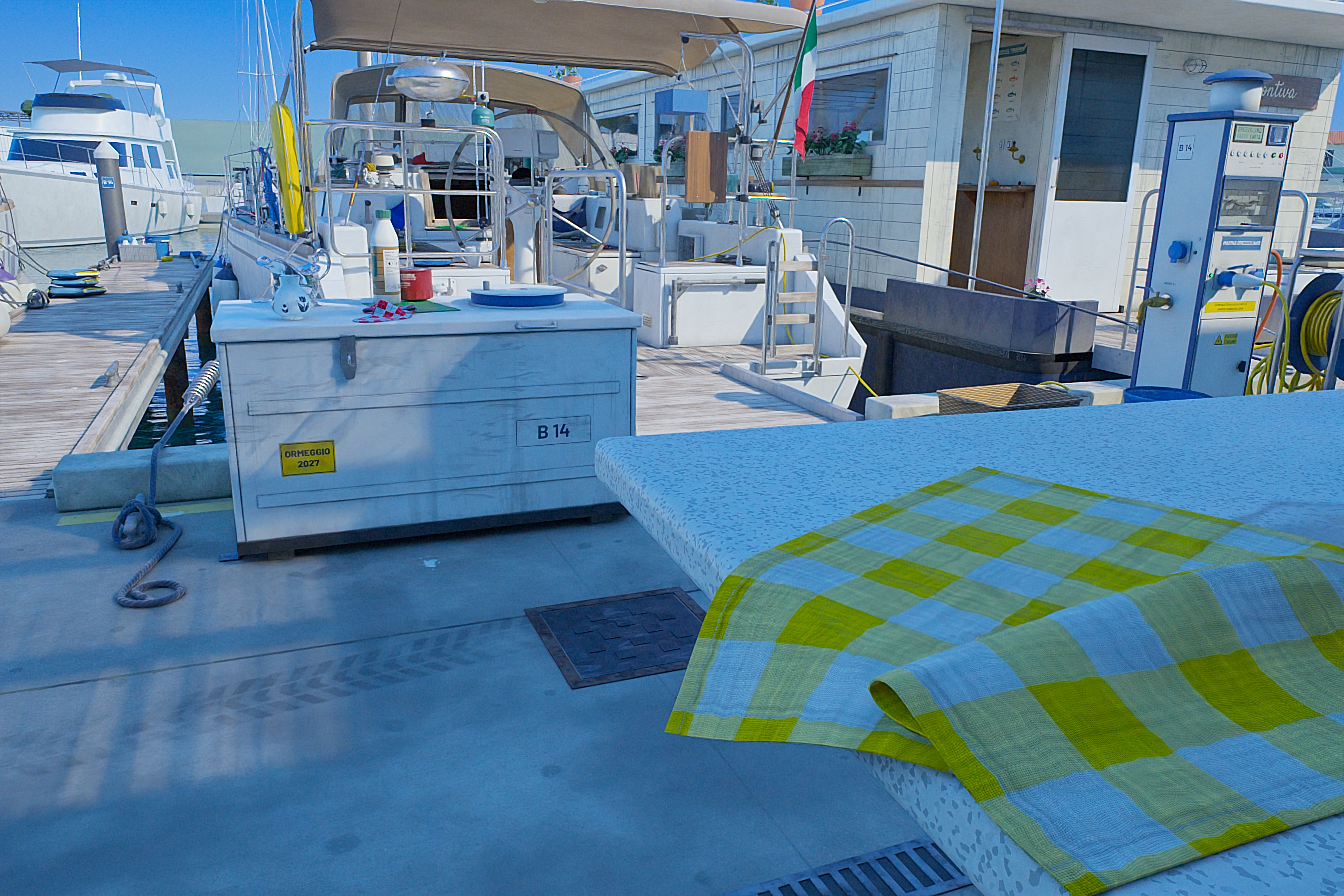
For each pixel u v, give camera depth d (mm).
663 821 1373
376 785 1440
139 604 2006
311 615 1997
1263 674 270
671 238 6815
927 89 6554
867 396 7092
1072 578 345
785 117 8344
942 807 233
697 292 5423
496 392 2361
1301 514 426
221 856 1282
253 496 2206
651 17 5996
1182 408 638
